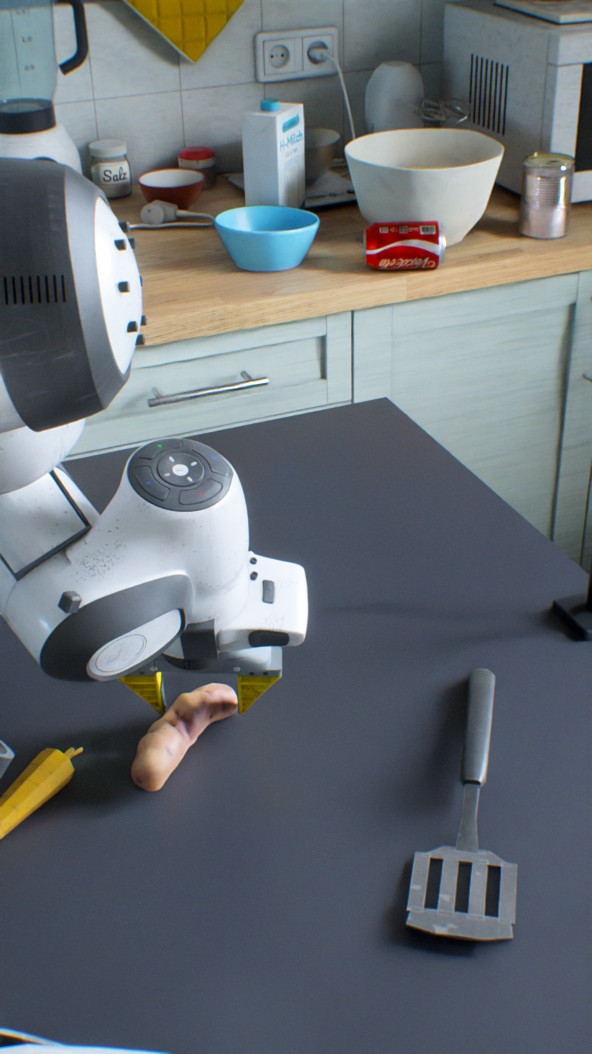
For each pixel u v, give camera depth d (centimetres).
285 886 93.8
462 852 95.8
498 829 98.3
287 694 113.5
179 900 92.9
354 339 178.1
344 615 123.9
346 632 121.5
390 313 178.3
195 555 83.1
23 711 112.4
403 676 115.3
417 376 186.2
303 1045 82.0
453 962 87.4
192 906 92.4
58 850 97.6
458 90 211.7
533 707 111.0
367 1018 83.7
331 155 204.3
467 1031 82.6
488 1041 81.9
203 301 167.1
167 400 166.6
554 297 187.7
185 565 83.4
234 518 83.6
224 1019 83.9
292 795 102.2
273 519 140.4
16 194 44.2
